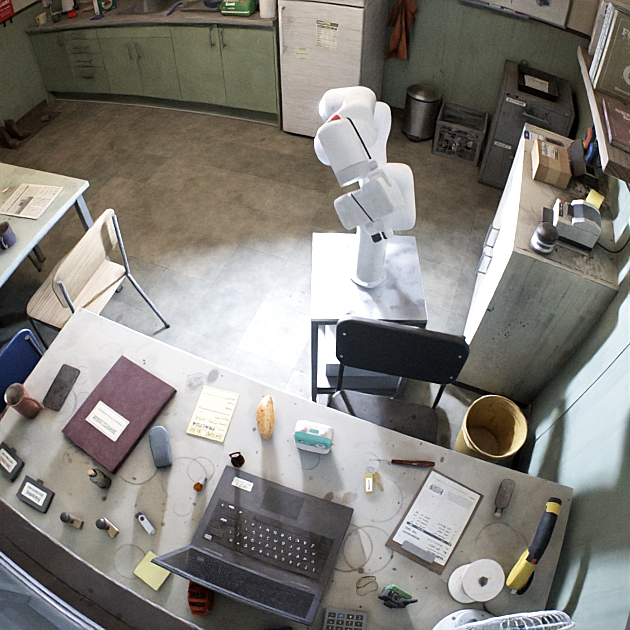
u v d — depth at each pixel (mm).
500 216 2057
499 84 2857
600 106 1129
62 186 1866
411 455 1188
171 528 1076
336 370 1874
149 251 2622
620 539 782
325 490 1140
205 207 2826
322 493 1135
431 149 3184
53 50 3312
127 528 1069
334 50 2565
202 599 891
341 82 2739
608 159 956
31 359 1429
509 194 1889
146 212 2819
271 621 945
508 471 1149
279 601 828
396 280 1558
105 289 1889
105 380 1296
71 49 3253
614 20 986
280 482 1153
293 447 1207
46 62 3457
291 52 2680
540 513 1073
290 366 2191
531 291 1482
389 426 1542
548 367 1739
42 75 3613
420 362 1376
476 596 862
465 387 2099
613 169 967
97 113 3646
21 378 1412
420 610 951
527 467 1686
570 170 1660
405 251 1634
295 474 1165
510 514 1079
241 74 3007
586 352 1465
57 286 1488
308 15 2419
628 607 617
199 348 2249
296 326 2317
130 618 675
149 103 3603
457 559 1021
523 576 910
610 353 1241
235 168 3048
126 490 1129
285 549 1033
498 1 2349
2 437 1195
